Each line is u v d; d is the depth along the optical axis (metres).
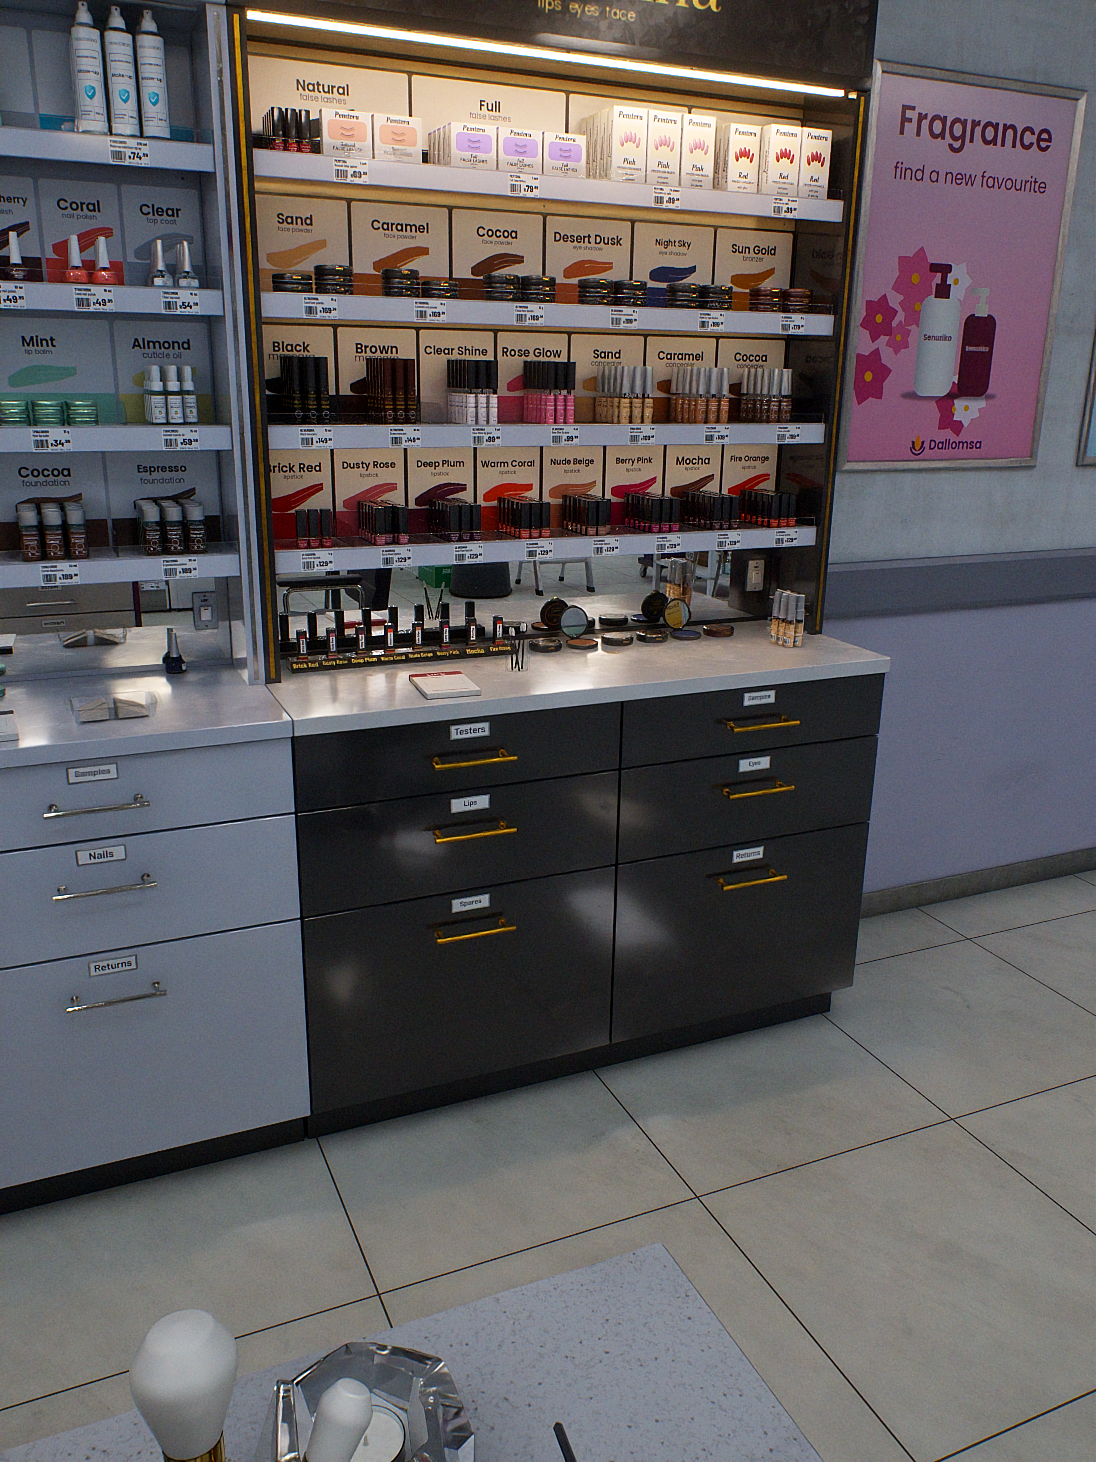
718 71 2.174
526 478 2.432
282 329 2.155
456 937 2.160
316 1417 0.441
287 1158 2.218
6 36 1.863
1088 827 3.524
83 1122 2.000
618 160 2.173
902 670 3.051
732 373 2.560
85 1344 1.791
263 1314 1.853
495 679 2.210
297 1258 1.970
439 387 2.304
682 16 2.112
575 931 2.311
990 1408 1.707
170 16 1.887
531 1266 1.962
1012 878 3.437
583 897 2.296
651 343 2.463
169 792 1.902
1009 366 2.912
